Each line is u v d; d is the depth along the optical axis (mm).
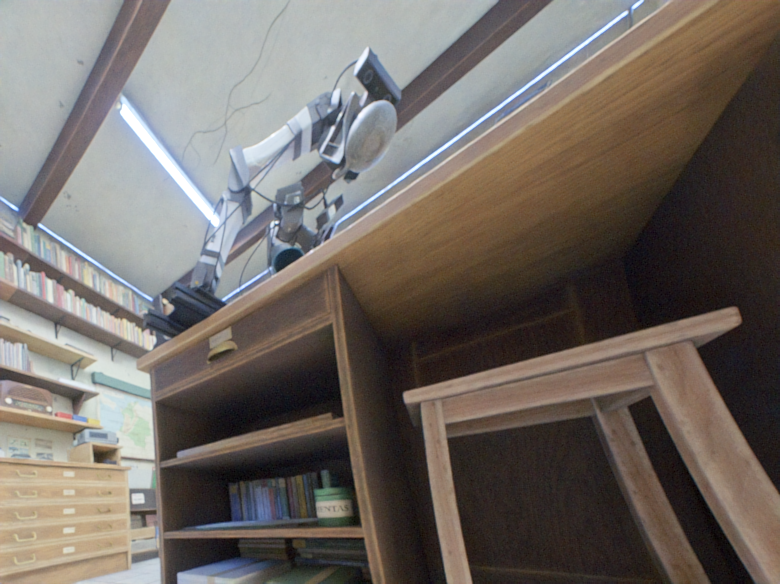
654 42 482
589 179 637
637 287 815
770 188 516
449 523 643
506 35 2238
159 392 1073
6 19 2071
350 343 724
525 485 910
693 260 649
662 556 681
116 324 3371
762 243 531
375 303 875
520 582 905
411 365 1083
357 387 717
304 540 1060
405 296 864
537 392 612
